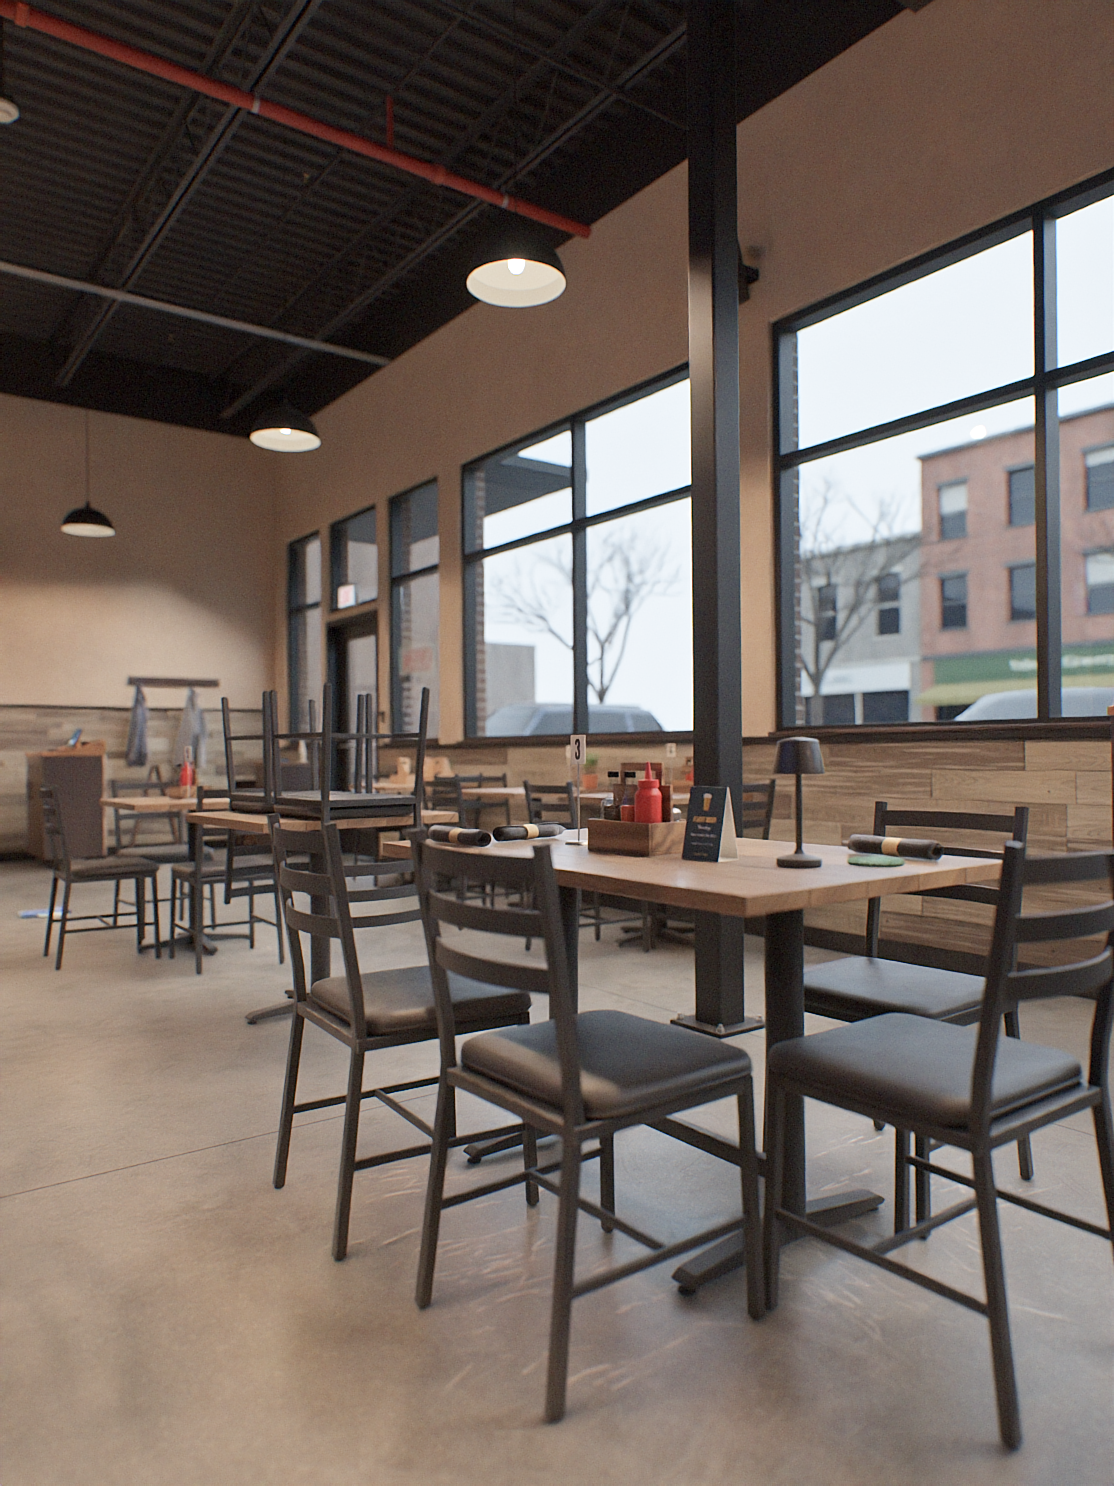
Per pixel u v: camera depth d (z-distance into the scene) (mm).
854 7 4725
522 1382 1540
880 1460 1364
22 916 6006
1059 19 3949
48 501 9417
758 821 4713
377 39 5420
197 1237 2011
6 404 9215
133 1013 3764
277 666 10657
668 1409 1474
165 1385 1539
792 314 5071
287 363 8677
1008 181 4120
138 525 9896
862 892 1705
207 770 10267
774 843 2396
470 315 7499
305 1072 3049
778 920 1926
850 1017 2123
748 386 5270
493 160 6557
